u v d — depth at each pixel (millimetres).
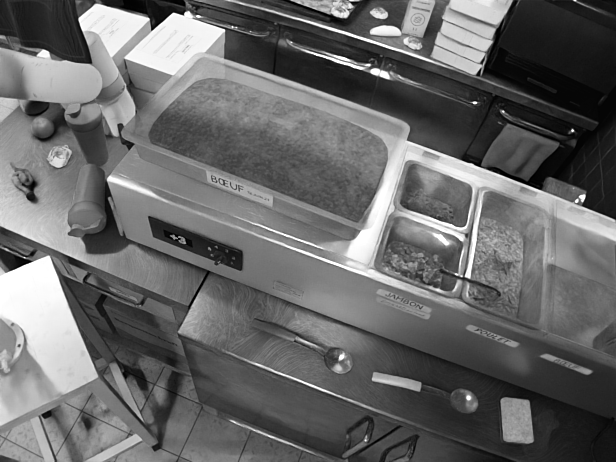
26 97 753
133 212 994
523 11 1508
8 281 1024
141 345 1690
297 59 2019
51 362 937
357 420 1073
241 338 1020
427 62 1800
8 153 1231
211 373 1187
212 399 1436
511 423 944
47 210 1143
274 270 975
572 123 1764
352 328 1064
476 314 851
